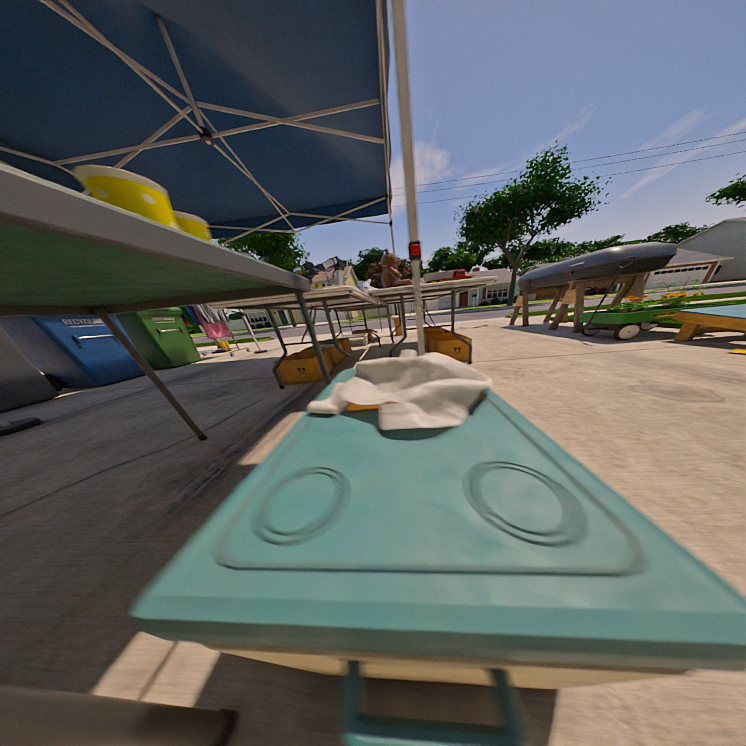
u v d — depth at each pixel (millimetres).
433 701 242
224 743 226
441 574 125
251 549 150
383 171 1949
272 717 242
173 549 441
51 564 436
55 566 431
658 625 99
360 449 248
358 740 119
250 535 160
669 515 410
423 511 165
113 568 416
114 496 607
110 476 697
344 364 1966
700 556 345
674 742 207
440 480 192
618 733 214
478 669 143
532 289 3207
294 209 2431
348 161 1914
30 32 1002
